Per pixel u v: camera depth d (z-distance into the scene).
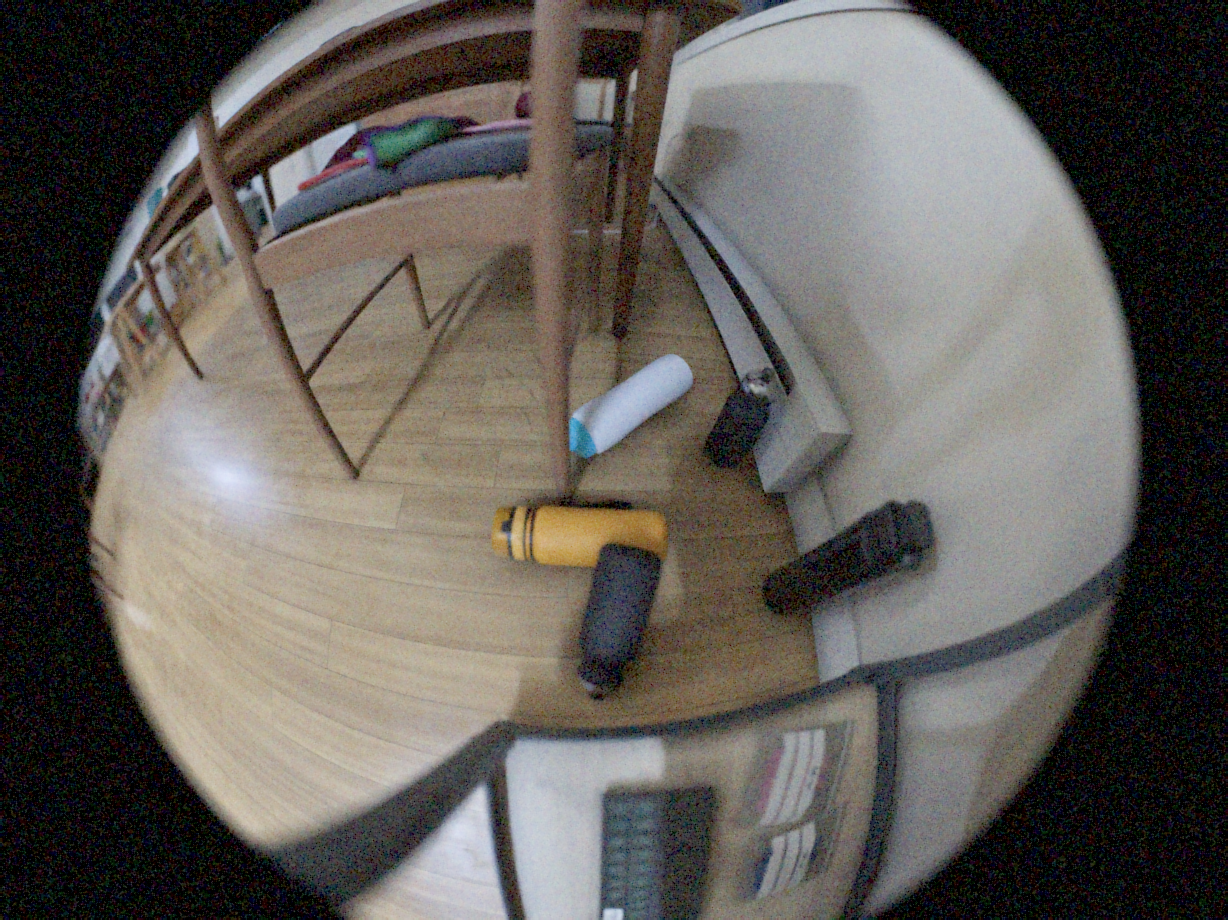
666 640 0.404
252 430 0.510
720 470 0.565
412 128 0.159
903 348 0.279
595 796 0.181
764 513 0.523
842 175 0.299
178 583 0.238
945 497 0.222
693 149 0.888
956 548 0.198
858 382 0.367
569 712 0.340
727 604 0.436
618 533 0.407
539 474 0.531
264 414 0.540
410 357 0.666
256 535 0.384
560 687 0.358
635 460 0.561
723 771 0.196
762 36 0.270
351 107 0.501
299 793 0.137
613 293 0.858
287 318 0.779
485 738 0.171
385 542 0.436
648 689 0.364
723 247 0.695
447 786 0.084
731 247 0.706
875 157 0.220
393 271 0.514
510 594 0.422
